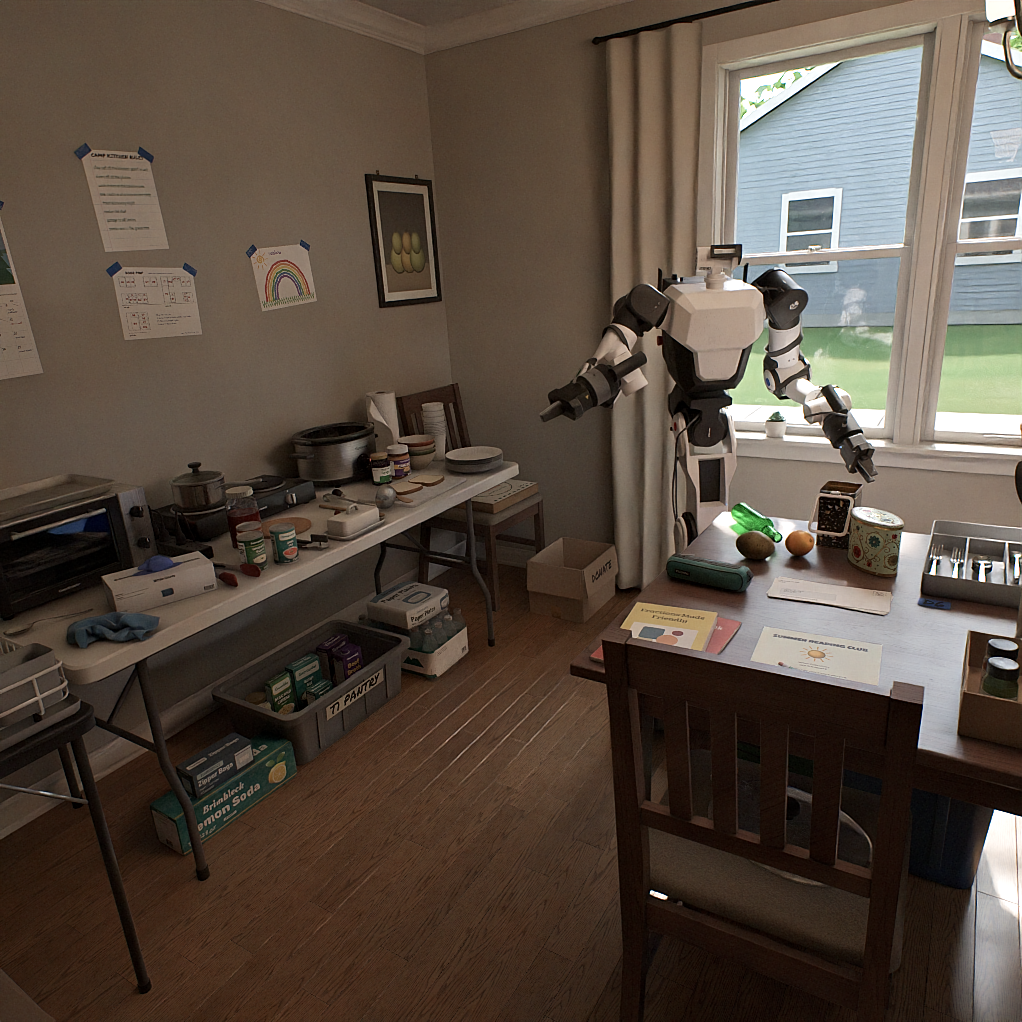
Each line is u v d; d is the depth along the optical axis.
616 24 2.876
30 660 1.374
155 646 1.689
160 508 2.393
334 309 3.052
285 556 2.045
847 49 2.610
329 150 2.936
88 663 1.573
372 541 2.274
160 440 2.464
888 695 0.906
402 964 1.684
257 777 2.218
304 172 2.843
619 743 1.162
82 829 2.177
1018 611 1.421
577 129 3.073
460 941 1.732
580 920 1.767
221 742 2.204
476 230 3.457
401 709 2.672
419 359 3.550
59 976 1.713
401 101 3.248
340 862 1.990
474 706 2.662
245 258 2.663
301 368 2.939
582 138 3.073
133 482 2.401
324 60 2.865
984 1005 1.517
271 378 2.821
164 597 1.836
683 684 1.052
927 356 2.656
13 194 2.020
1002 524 2.689
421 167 3.407
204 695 2.714
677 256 2.897
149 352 2.397
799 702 0.971
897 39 2.530
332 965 1.693
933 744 1.135
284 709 2.603
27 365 2.095
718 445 3.138
